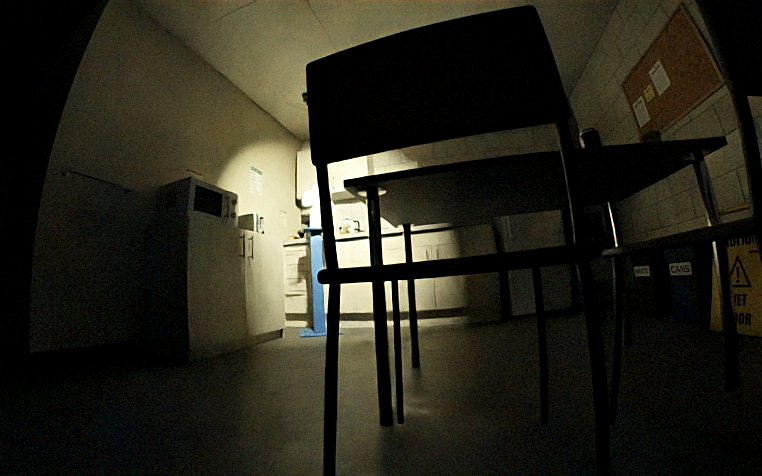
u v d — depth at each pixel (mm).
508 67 355
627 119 1896
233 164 2527
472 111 374
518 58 349
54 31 1390
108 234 1347
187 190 1592
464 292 2446
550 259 338
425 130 397
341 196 3458
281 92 2805
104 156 1337
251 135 2819
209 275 1596
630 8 1448
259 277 2066
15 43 1336
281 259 2381
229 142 2485
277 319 2206
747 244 765
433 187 887
